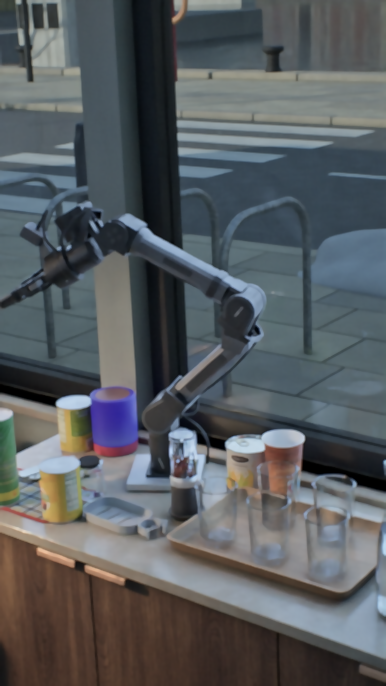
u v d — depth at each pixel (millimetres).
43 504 2126
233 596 1848
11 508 2185
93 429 2411
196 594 1868
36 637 2200
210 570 1931
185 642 1947
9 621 2239
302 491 2206
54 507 2110
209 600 1854
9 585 2208
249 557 1956
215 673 1923
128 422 2390
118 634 2049
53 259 2190
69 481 2100
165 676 2002
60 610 2132
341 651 1712
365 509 2121
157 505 2176
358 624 1754
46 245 2204
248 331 2185
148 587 1967
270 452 2149
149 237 2144
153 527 2090
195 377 2185
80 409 2405
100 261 2192
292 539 2010
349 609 1796
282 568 1915
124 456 2403
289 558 1946
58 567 2102
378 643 1702
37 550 2126
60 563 2095
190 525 2054
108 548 2021
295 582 1852
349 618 1771
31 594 2173
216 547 1995
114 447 2393
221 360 2158
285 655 1814
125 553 2001
